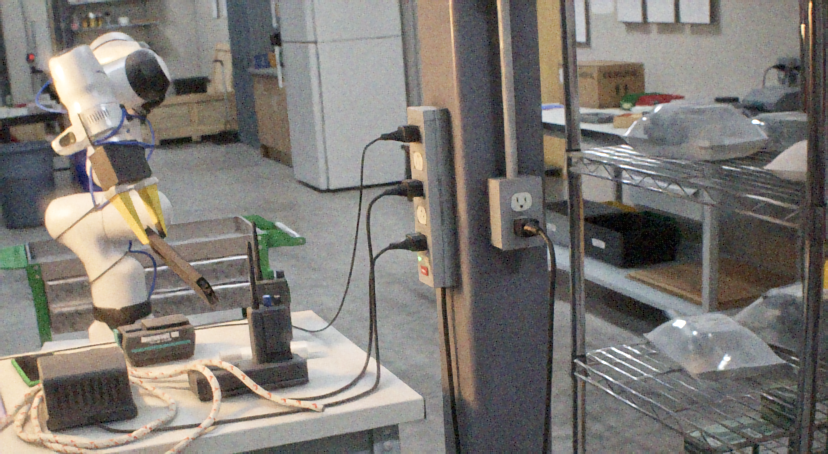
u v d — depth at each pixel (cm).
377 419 159.9
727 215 392.3
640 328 462.5
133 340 182.1
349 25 798.3
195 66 1526.5
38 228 780.0
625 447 345.6
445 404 190.9
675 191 396.4
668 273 453.8
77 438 154.1
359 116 819.8
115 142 185.7
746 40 460.2
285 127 949.1
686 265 464.5
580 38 584.2
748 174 390.5
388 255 622.1
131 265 227.9
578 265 185.1
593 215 516.1
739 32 463.4
